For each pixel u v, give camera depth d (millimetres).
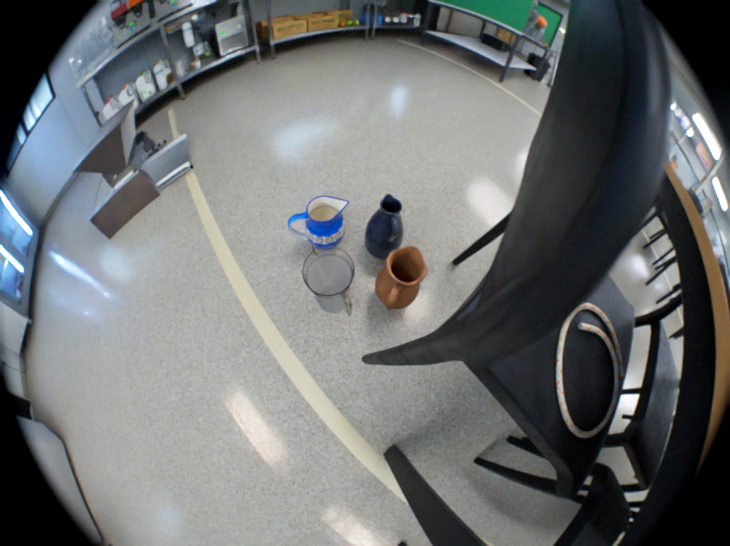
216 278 737
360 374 665
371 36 2081
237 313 698
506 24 1273
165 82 1074
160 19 518
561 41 2809
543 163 90
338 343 696
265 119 1135
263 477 501
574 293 57
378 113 1211
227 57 1327
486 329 115
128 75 842
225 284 732
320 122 1132
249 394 604
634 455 179
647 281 951
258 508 448
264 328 688
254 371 634
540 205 85
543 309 69
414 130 1164
